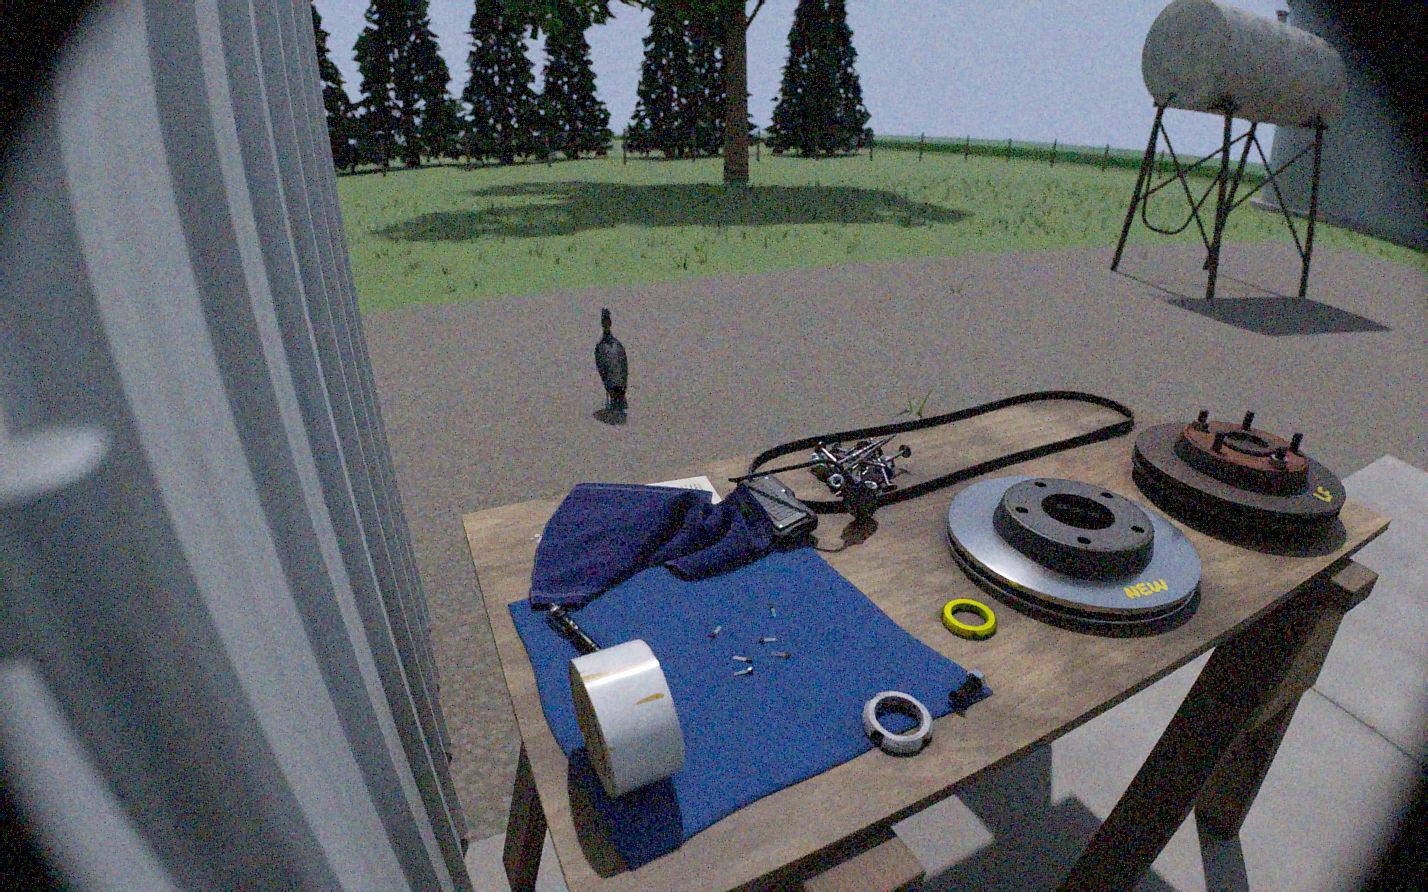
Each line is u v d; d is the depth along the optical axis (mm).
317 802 357
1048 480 868
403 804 570
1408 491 2459
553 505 928
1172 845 1201
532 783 1062
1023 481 866
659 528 807
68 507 74
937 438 1127
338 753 442
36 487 70
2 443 138
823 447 1025
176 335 287
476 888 1161
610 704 474
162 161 294
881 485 979
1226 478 875
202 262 345
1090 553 724
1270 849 1163
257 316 385
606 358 3103
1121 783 1342
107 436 179
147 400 197
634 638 685
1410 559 2020
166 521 199
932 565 800
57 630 75
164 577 202
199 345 321
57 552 73
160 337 266
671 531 840
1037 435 1139
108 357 175
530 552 826
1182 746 943
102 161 219
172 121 312
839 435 1114
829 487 974
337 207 1310
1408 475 2590
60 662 77
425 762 844
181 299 302
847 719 589
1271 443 906
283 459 415
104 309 173
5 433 140
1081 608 690
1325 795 1254
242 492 354
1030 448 1056
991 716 590
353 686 500
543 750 560
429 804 865
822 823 499
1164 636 677
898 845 499
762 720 590
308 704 395
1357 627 1733
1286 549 816
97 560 78
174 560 204
